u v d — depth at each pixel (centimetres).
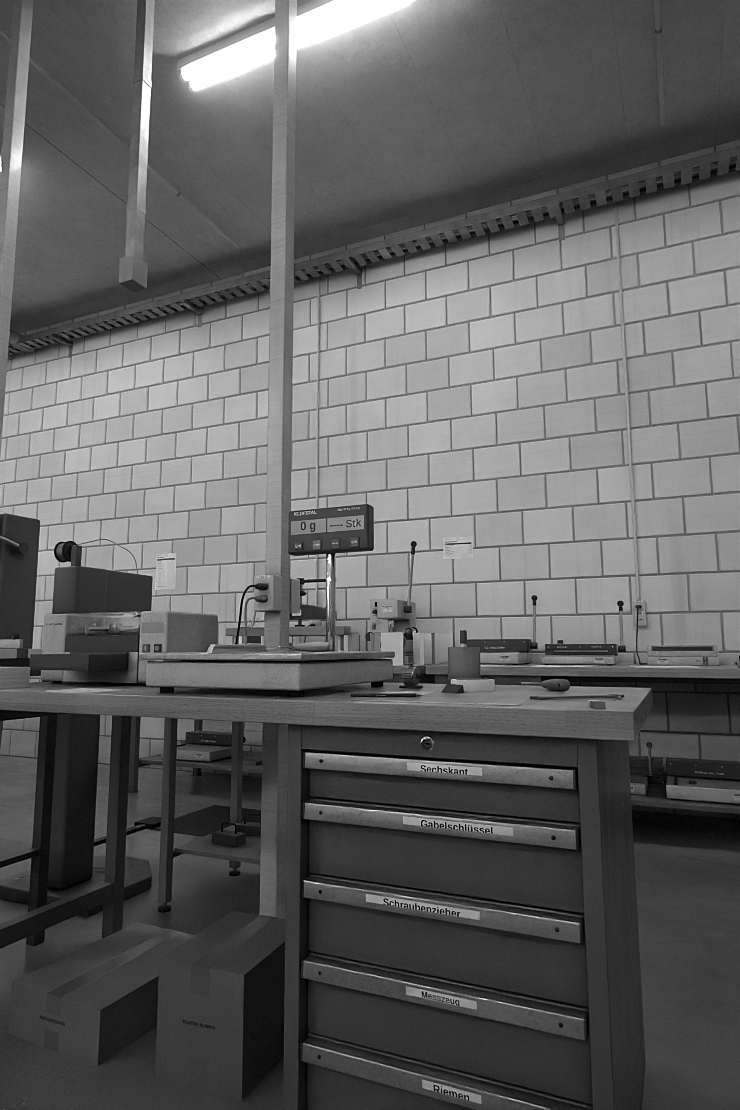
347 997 126.8
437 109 402.3
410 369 500.5
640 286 440.6
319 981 126.5
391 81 382.3
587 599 429.5
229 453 558.8
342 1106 124.7
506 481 460.4
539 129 418.0
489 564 458.1
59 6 337.1
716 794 329.6
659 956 214.3
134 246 262.7
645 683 409.8
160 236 525.5
